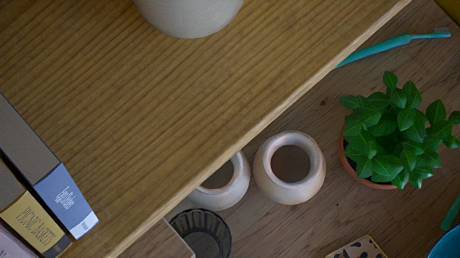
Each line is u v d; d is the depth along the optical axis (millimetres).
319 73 766
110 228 742
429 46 1698
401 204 1648
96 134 755
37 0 775
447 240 1574
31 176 568
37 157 570
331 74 1688
